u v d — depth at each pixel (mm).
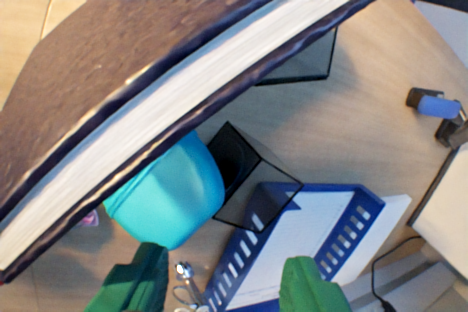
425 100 471
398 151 581
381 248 847
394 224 730
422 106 477
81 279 354
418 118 562
